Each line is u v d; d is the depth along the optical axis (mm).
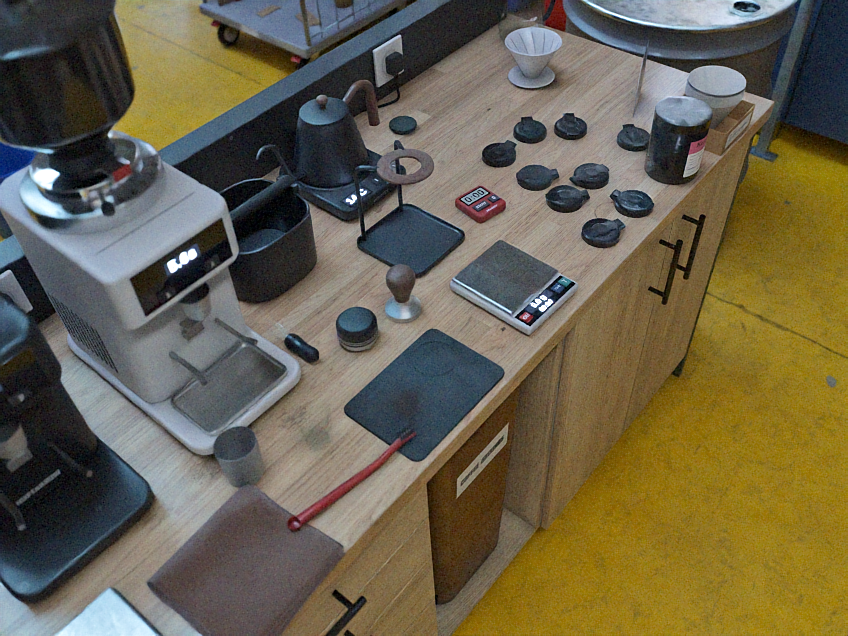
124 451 1121
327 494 1045
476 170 1536
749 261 2650
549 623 1849
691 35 2017
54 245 955
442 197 1483
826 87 2818
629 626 1837
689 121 1394
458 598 1778
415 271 1341
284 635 1021
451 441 1111
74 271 958
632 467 2126
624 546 1973
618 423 1978
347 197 1446
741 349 2391
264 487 1071
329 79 1569
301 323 1277
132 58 3776
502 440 1487
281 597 956
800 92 2890
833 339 2402
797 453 2135
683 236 1652
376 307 1294
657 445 2171
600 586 1905
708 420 2220
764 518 2009
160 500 1064
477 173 1529
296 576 973
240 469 1035
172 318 1065
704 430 2198
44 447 994
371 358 1220
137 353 1051
